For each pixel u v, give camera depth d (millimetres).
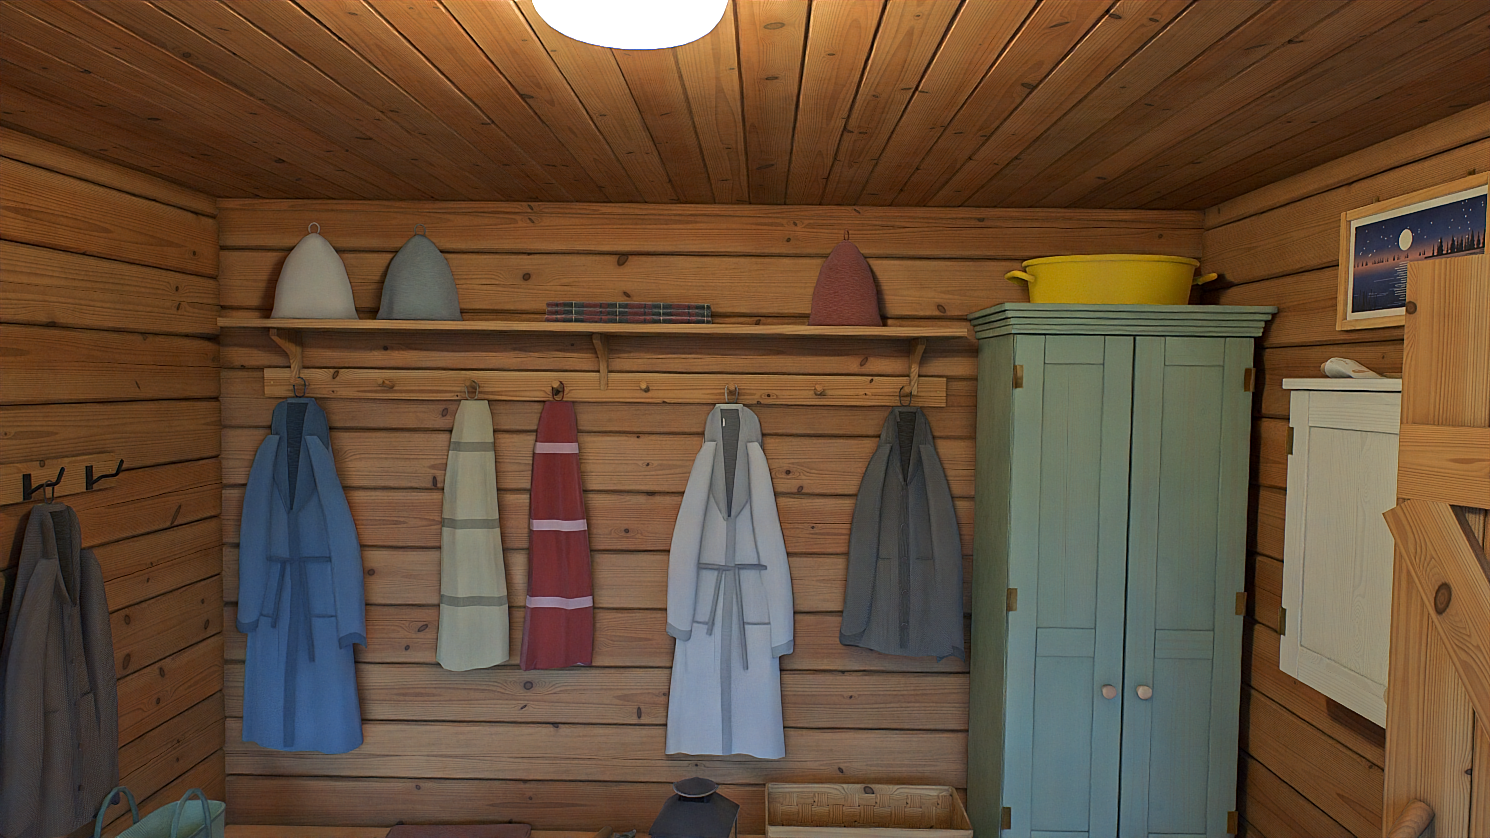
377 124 1937
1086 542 2398
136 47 1494
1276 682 2334
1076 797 2429
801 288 2784
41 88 1721
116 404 2369
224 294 2804
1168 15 1305
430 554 2834
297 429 2729
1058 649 2407
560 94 1712
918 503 2737
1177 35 1379
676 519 2821
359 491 2829
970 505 2809
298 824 2878
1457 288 1295
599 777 2861
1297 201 2287
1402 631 1367
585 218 2781
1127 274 2406
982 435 2703
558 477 2736
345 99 1763
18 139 2041
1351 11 1282
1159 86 1621
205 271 2732
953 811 2675
